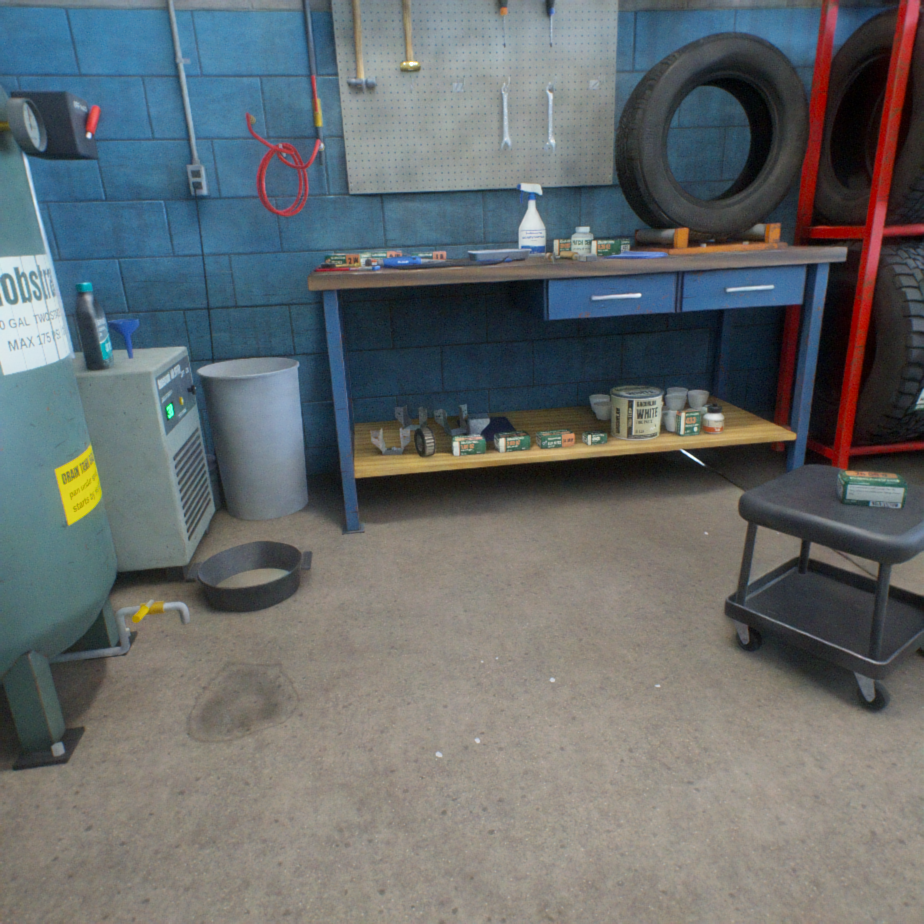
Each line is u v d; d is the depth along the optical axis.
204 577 2.065
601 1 2.653
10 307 1.286
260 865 1.190
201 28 2.507
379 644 1.796
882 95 2.687
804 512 1.497
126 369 1.974
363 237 2.804
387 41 2.586
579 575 2.103
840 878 1.129
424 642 1.796
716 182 2.950
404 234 2.824
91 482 1.524
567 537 2.359
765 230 2.506
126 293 2.738
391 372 2.990
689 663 1.671
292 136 2.656
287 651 1.784
